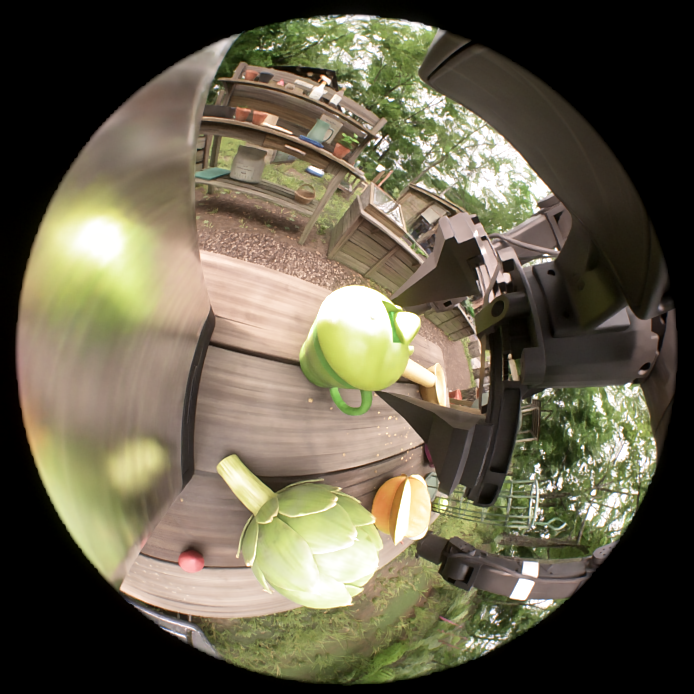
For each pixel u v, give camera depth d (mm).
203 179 424
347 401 174
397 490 129
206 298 78
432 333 2284
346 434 159
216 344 115
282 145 393
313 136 422
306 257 1228
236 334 126
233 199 907
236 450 93
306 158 515
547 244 63
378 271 1560
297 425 134
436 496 193
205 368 99
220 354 111
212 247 718
